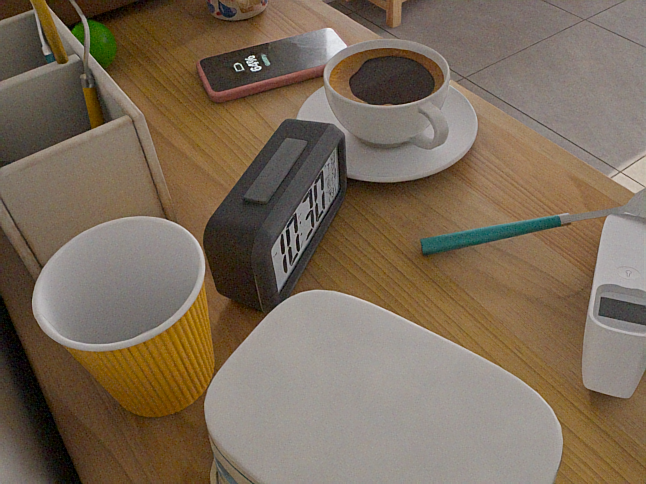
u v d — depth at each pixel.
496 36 2.173
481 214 0.466
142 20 0.712
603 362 0.342
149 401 0.347
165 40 0.677
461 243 0.432
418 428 0.256
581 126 1.802
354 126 0.486
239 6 0.678
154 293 0.387
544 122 1.825
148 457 0.351
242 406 0.268
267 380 0.276
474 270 0.430
